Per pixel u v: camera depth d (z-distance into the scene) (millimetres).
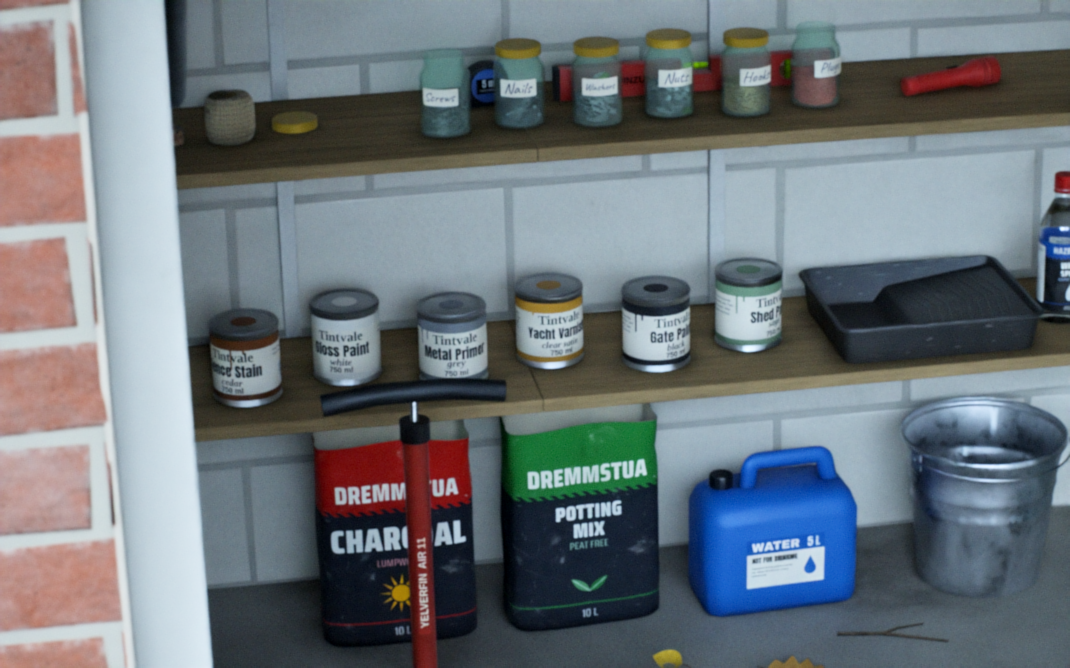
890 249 4660
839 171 4593
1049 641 4436
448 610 4467
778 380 4310
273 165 4058
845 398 4748
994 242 4689
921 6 4510
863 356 4351
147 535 2098
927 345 4362
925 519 4580
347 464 4348
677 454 4732
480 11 4387
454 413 4237
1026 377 4794
